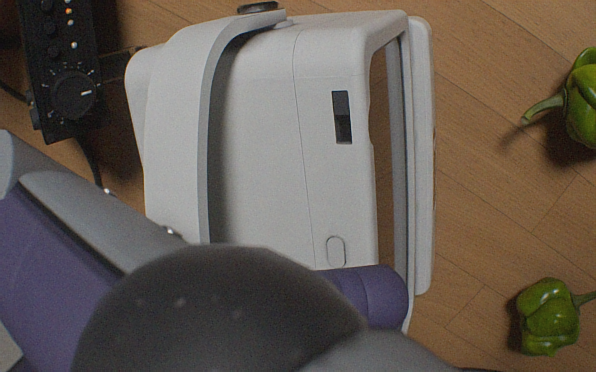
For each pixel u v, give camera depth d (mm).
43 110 191
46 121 193
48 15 179
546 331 198
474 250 239
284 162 128
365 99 114
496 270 239
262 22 127
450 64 206
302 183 128
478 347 264
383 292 83
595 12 167
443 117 217
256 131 127
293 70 116
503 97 202
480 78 203
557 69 185
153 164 106
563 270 223
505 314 248
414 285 227
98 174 322
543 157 205
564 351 241
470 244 239
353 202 125
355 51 110
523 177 213
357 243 130
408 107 187
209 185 141
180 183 104
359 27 114
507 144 210
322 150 122
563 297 203
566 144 197
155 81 107
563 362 245
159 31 257
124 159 309
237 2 232
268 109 123
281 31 124
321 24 132
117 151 309
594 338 230
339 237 131
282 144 126
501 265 237
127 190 321
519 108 201
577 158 197
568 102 165
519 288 238
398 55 173
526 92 196
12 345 413
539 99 195
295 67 115
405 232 204
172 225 106
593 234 208
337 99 115
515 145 208
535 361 252
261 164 131
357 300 81
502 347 257
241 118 127
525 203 218
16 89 330
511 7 183
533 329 204
